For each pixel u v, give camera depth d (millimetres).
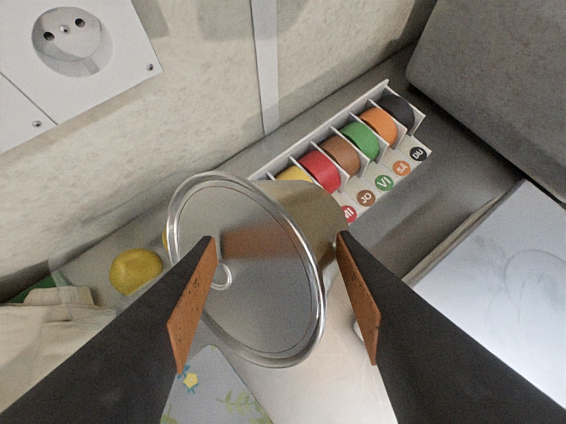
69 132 247
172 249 145
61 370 57
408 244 371
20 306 306
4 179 241
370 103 387
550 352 246
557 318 257
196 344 324
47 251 333
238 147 423
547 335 252
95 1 158
